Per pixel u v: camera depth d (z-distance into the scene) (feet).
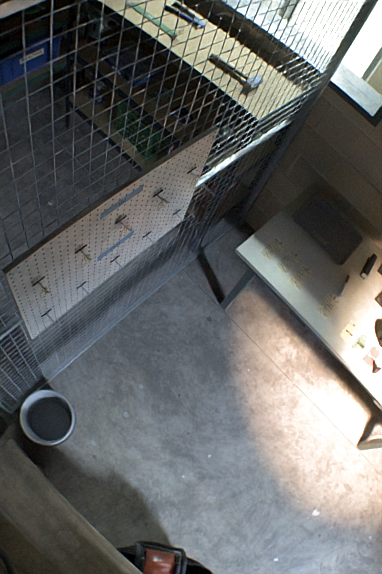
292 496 7.947
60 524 4.811
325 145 7.075
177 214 5.403
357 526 7.928
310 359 9.135
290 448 8.316
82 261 4.033
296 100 6.334
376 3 4.640
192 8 6.662
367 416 8.916
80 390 7.907
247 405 8.477
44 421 7.529
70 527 4.824
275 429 8.405
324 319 6.755
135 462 7.626
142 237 5.207
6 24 7.998
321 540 7.689
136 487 7.454
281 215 7.327
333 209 7.528
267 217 9.433
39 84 10.445
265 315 9.293
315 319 6.719
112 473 7.461
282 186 8.494
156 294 8.946
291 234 7.223
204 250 9.563
